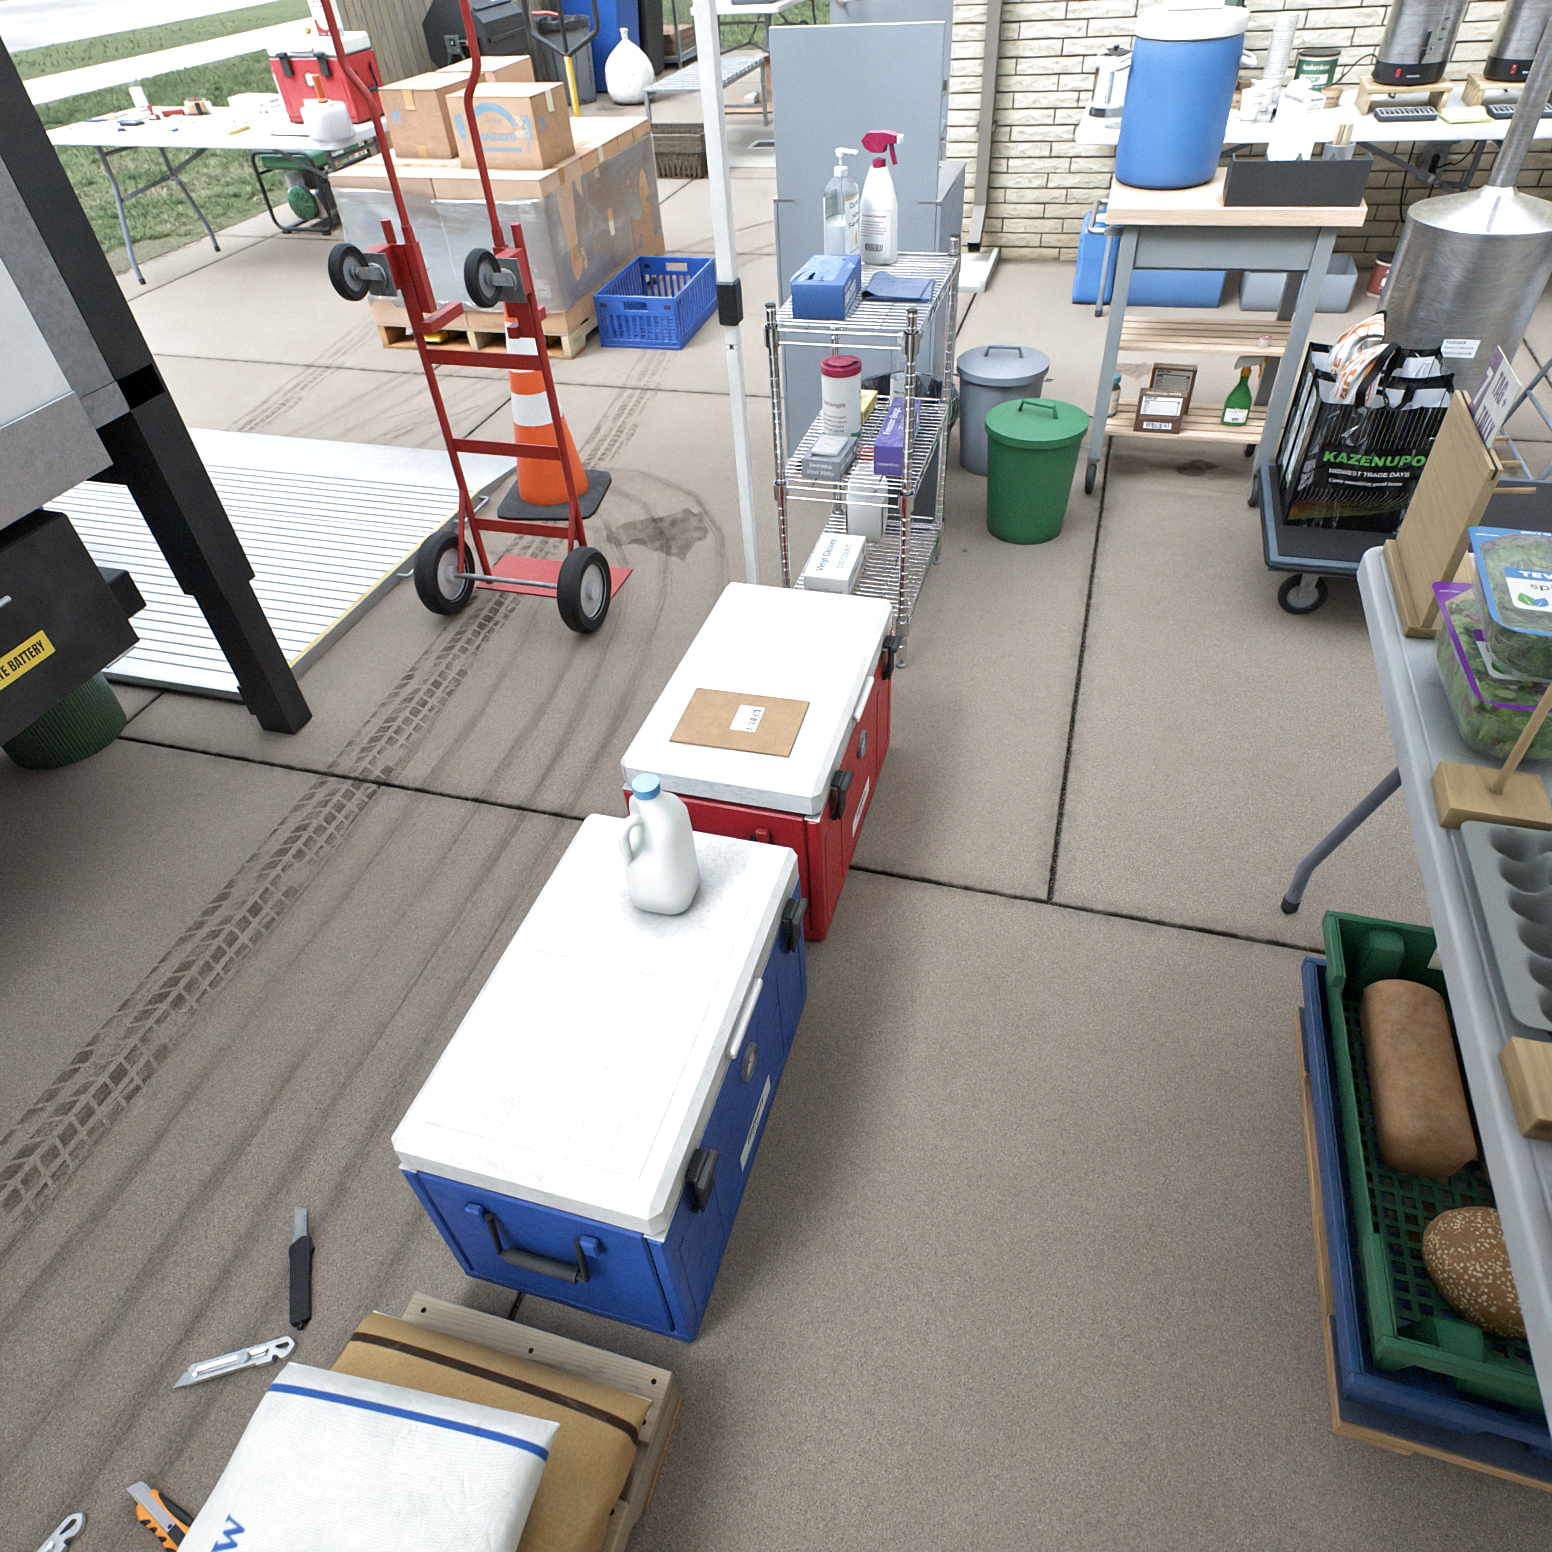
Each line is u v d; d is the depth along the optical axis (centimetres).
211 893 233.7
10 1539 144.8
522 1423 117.3
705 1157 138.5
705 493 366.9
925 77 283.4
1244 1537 136.8
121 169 822.1
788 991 184.0
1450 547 149.6
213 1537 108.8
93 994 214.2
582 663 292.9
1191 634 286.9
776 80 294.0
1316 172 275.8
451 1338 139.7
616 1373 144.1
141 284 594.0
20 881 240.0
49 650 206.8
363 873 235.7
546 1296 161.3
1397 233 490.4
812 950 212.0
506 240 444.0
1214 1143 176.7
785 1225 170.1
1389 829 228.4
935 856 229.7
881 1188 173.8
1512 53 394.7
